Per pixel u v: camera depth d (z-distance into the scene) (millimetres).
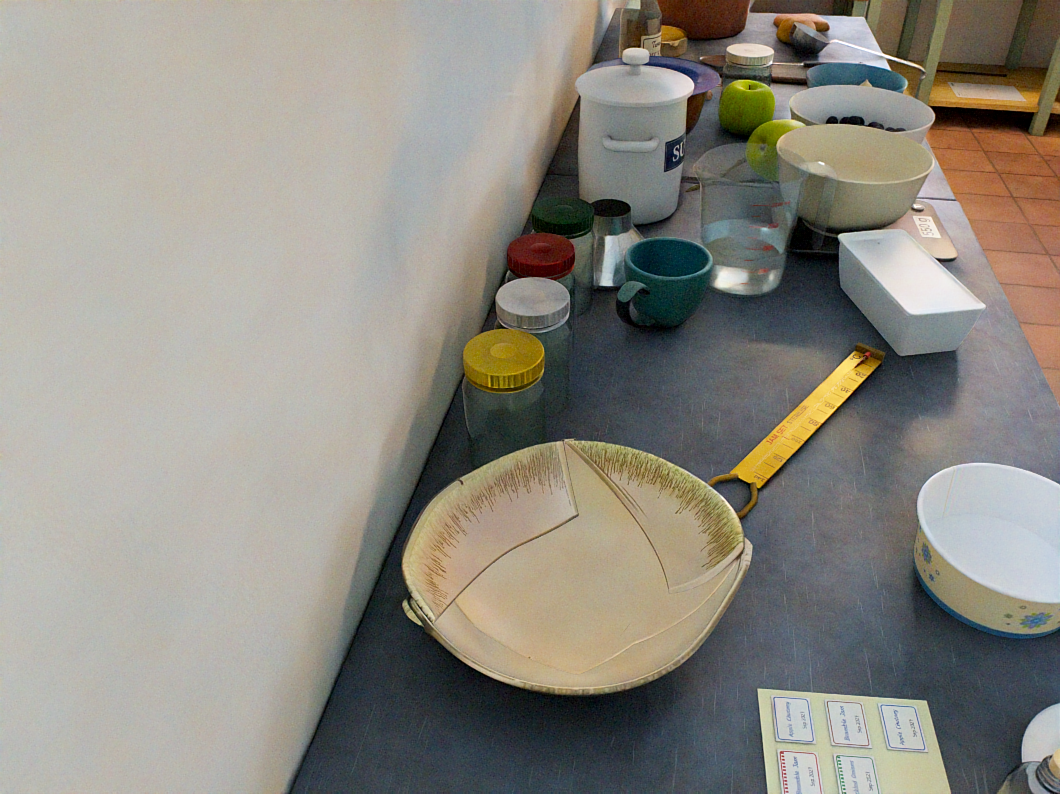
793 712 566
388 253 627
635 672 565
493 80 899
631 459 684
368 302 596
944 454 769
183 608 392
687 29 1823
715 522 634
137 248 333
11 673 285
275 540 484
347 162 534
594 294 1001
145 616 362
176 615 387
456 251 819
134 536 349
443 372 816
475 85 827
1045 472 747
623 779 534
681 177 1251
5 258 266
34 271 279
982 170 3365
